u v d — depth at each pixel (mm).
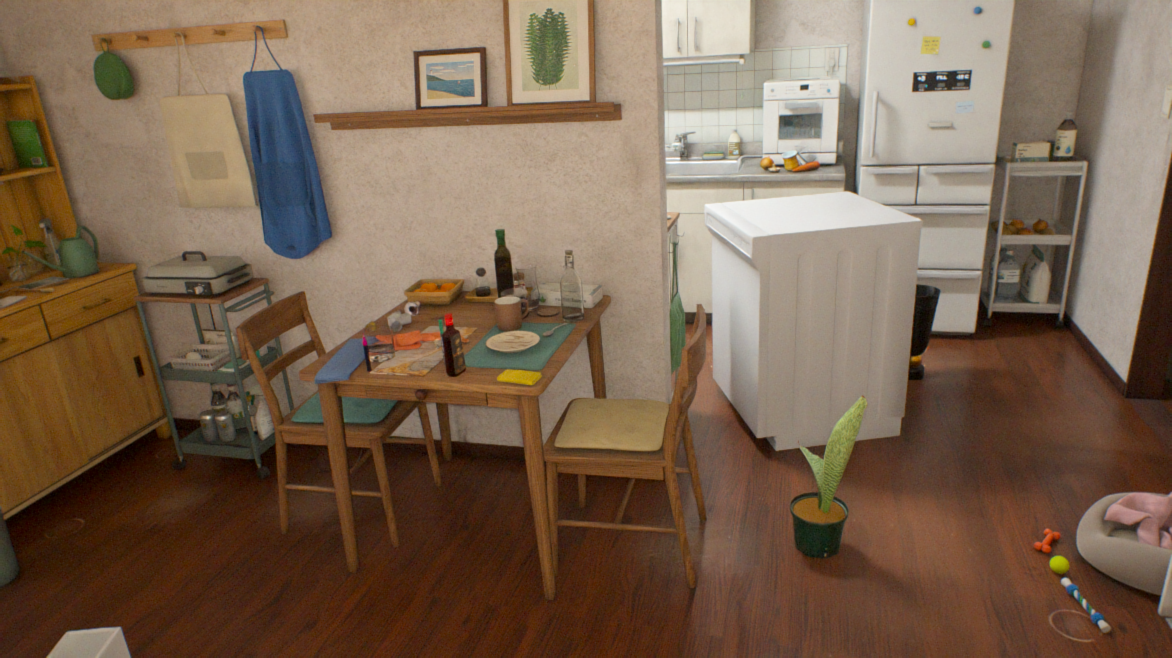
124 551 2727
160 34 2900
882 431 3138
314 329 2851
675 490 2267
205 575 2572
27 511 3015
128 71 2953
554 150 2671
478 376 2174
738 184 4115
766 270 2835
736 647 2131
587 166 2660
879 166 3851
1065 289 4030
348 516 2463
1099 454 2935
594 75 2493
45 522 2934
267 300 3149
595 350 2799
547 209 2753
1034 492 2730
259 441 3269
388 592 2435
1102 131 3741
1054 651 2050
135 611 2423
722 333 3397
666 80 4628
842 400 3067
